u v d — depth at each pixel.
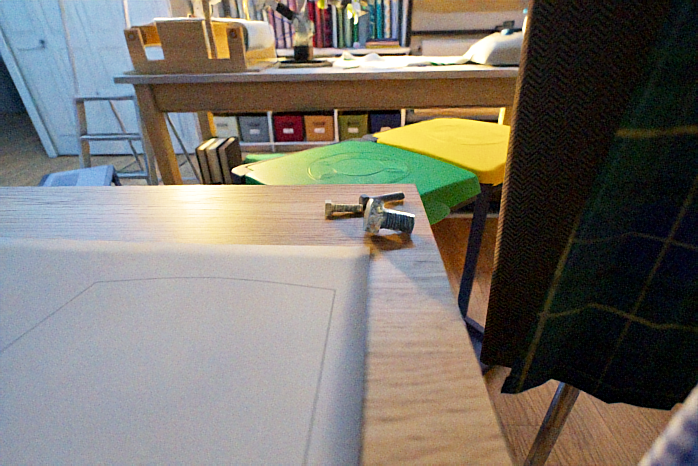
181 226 0.341
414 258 0.286
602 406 1.126
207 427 0.167
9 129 4.629
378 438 0.161
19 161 3.443
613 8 0.206
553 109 0.240
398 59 1.973
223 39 2.032
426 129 0.964
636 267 0.201
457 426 0.165
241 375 0.191
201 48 1.517
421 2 3.368
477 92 1.606
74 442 0.162
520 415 1.106
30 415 0.174
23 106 5.716
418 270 0.272
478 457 0.153
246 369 0.195
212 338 0.215
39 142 4.037
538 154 0.256
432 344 0.208
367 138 0.946
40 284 0.265
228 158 2.096
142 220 0.353
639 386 0.232
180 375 0.192
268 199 0.391
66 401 0.180
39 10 2.911
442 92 1.611
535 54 0.230
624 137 0.159
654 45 0.142
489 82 1.583
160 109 1.687
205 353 0.205
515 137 0.259
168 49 1.523
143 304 0.244
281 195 0.400
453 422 0.167
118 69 3.124
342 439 0.160
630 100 0.152
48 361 0.203
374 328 0.220
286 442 0.160
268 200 0.389
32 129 4.602
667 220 0.184
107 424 0.169
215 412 0.173
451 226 2.154
